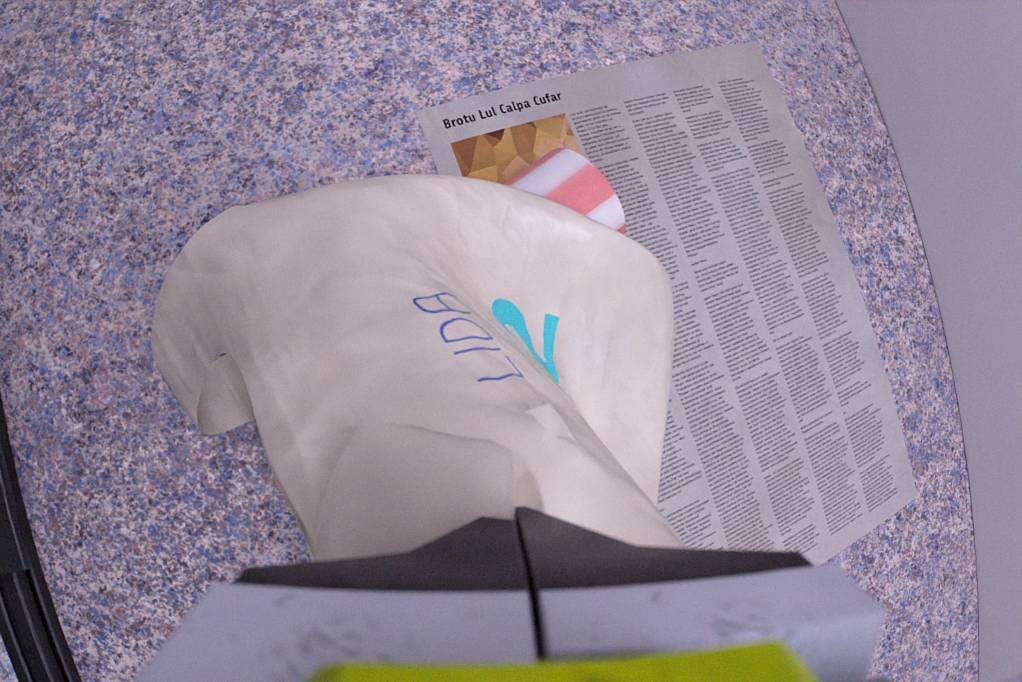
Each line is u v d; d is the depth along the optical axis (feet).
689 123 1.291
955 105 1.181
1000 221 1.147
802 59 1.391
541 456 0.477
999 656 1.278
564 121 1.228
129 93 1.050
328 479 0.511
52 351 0.978
